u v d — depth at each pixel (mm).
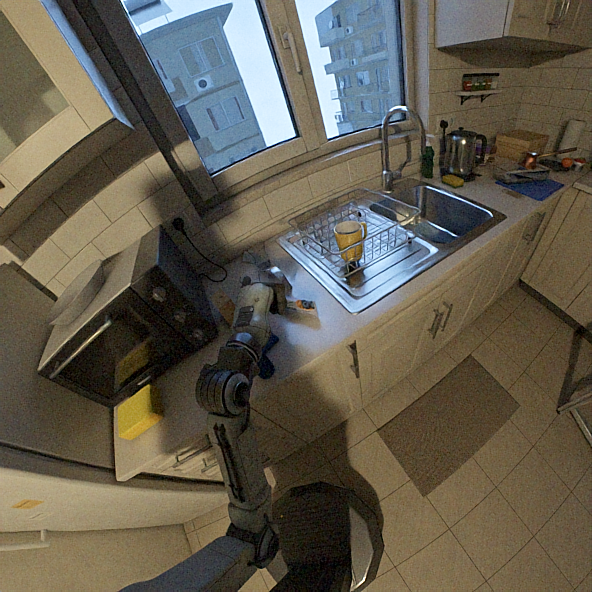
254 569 317
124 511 608
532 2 260
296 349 554
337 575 567
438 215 881
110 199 514
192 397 562
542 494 736
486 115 832
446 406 1154
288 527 840
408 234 681
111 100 271
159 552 862
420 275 574
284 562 757
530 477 803
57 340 428
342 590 494
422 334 898
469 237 601
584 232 739
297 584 540
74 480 374
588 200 645
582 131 623
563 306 1052
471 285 838
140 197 562
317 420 962
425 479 991
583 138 669
